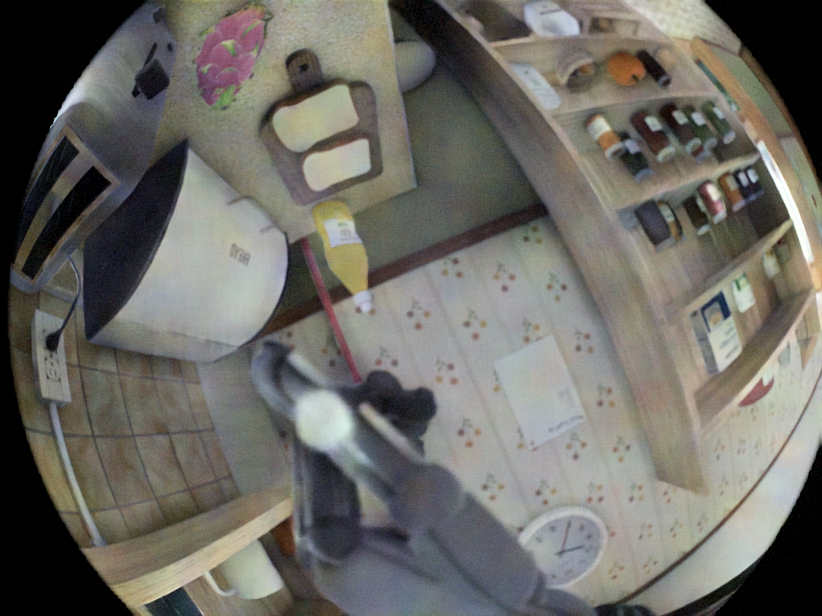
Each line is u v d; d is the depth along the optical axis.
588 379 1.030
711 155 1.140
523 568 0.071
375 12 0.334
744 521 0.727
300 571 0.624
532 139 0.987
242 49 0.249
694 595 0.573
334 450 0.080
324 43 0.356
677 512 0.911
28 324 0.231
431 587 0.067
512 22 1.003
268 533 0.644
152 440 0.497
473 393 1.044
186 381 0.699
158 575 0.158
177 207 0.377
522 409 1.024
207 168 0.444
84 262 0.373
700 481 0.674
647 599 0.765
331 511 0.078
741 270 0.751
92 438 0.336
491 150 1.183
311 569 0.080
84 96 0.093
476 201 1.149
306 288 1.127
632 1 1.137
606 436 0.993
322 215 0.695
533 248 1.111
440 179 1.170
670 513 0.914
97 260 0.367
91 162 0.150
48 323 0.271
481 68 1.029
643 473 0.957
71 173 0.138
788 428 0.890
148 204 0.368
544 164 0.997
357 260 0.695
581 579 0.858
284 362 0.087
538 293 1.085
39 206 0.125
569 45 0.970
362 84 0.446
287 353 0.090
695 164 1.132
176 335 0.509
